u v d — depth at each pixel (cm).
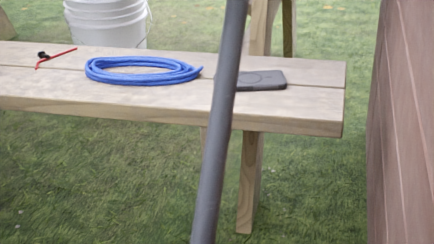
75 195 161.9
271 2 148.7
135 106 114.0
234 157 176.8
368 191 153.1
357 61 237.5
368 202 149.8
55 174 171.4
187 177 168.1
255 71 123.1
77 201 159.5
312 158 175.1
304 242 142.4
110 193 161.9
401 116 93.5
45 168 174.3
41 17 297.1
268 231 146.3
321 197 158.1
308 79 121.9
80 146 184.9
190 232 146.8
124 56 130.8
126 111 115.0
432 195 60.6
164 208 155.7
